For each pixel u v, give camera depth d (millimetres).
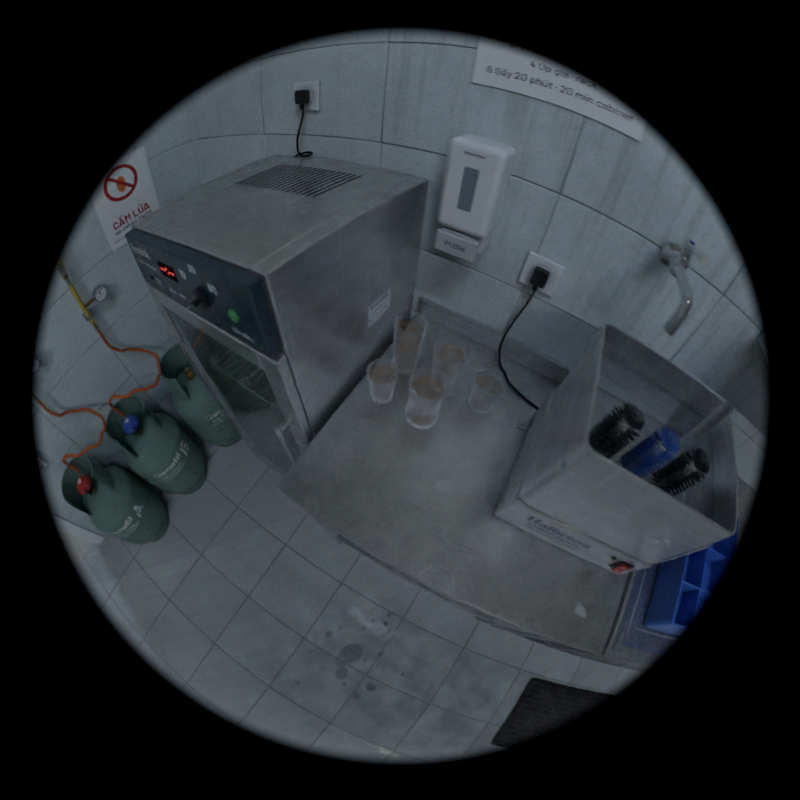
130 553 1109
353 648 1056
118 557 1077
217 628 1014
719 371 504
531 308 718
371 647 1066
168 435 1086
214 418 1252
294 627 1079
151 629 922
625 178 391
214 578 1142
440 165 565
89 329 790
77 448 878
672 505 306
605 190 432
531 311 724
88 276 697
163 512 1180
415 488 629
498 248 651
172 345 1220
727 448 368
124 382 1041
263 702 849
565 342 731
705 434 417
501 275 698
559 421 488
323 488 612
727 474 343
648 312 547
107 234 689
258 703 840
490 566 548
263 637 1032
